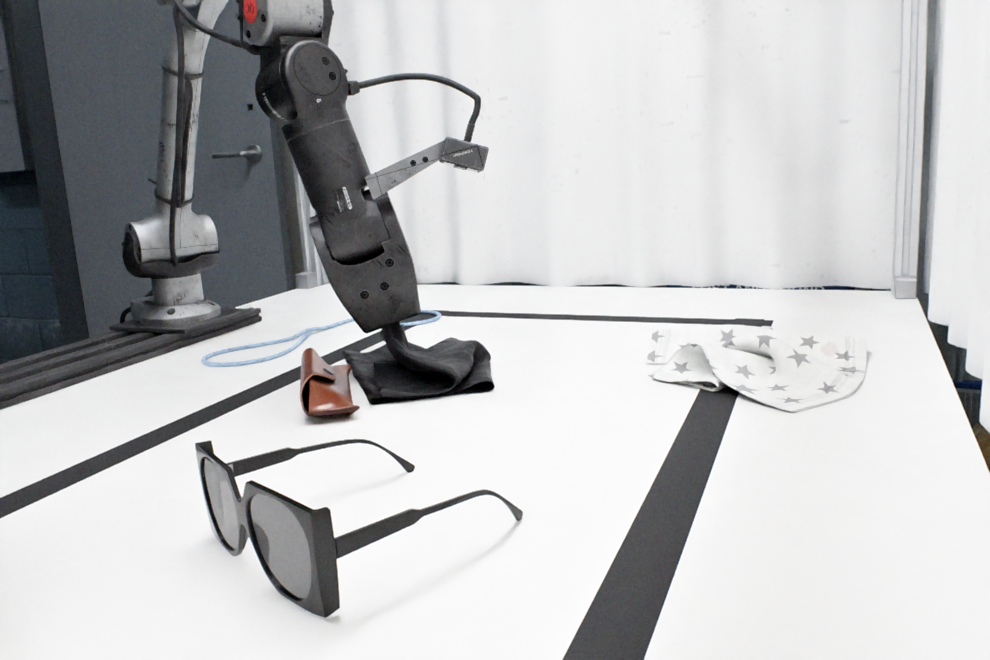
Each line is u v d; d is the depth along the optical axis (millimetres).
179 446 692
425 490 574
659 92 1243
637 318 1078
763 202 1213
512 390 796
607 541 486
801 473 564
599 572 451
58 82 2748
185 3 912
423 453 645
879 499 516
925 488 527
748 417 681
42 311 3623
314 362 787
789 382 749
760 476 563
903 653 363
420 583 451
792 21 1148
